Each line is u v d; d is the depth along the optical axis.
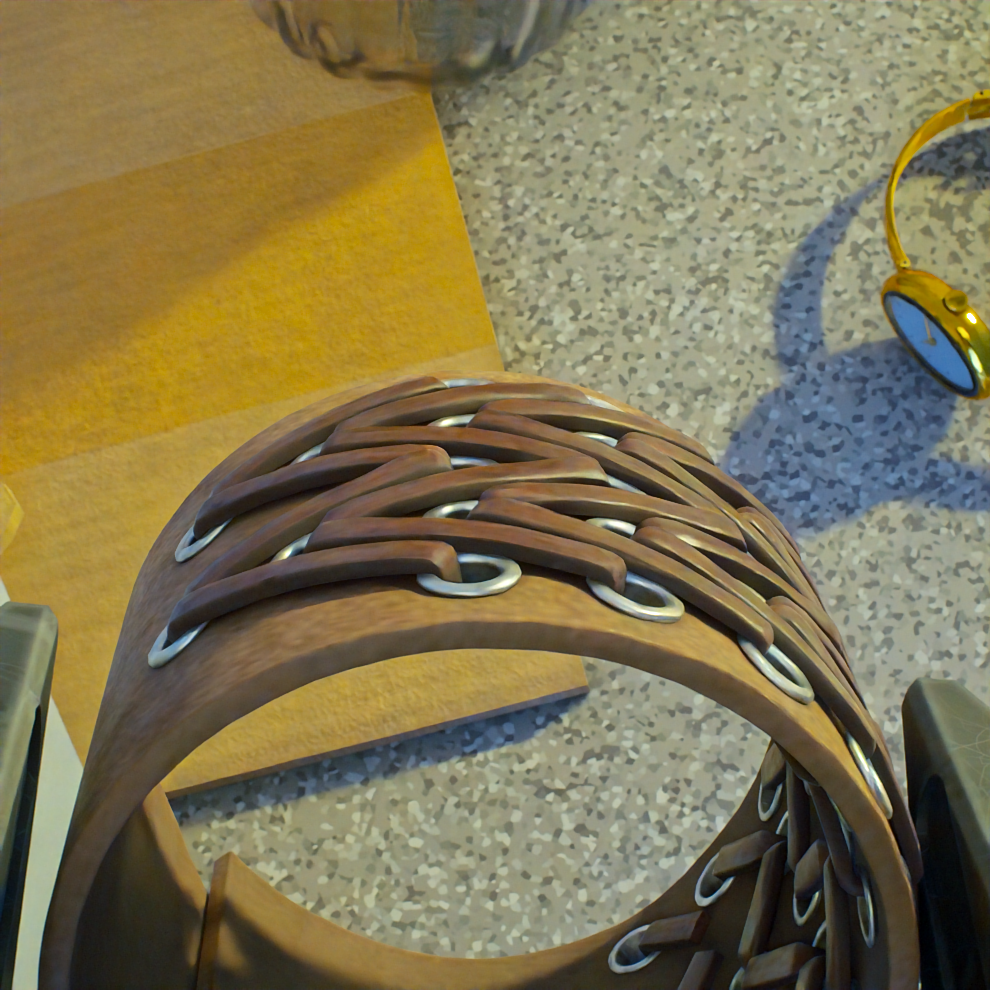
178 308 0.351
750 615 0.149
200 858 0.324
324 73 0.364
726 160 0.355
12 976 0.150
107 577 0.336
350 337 0.346
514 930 0.314
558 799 0.321
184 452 0.342
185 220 0.357
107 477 0.342
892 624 0.324
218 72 0.366
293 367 0.345
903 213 0.348
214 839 0.324
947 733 0.164
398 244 0.351
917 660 0.322
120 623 0.333
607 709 0.325
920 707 0.168
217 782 0.324
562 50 0.365
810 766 0.145
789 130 0.355
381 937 0.316
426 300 0.347
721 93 0.359
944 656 0.321
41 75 0.371
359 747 0.324
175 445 0.343
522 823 0.320
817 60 0.359
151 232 0.357
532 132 0.361
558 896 0.315
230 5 0.371
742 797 0.317
